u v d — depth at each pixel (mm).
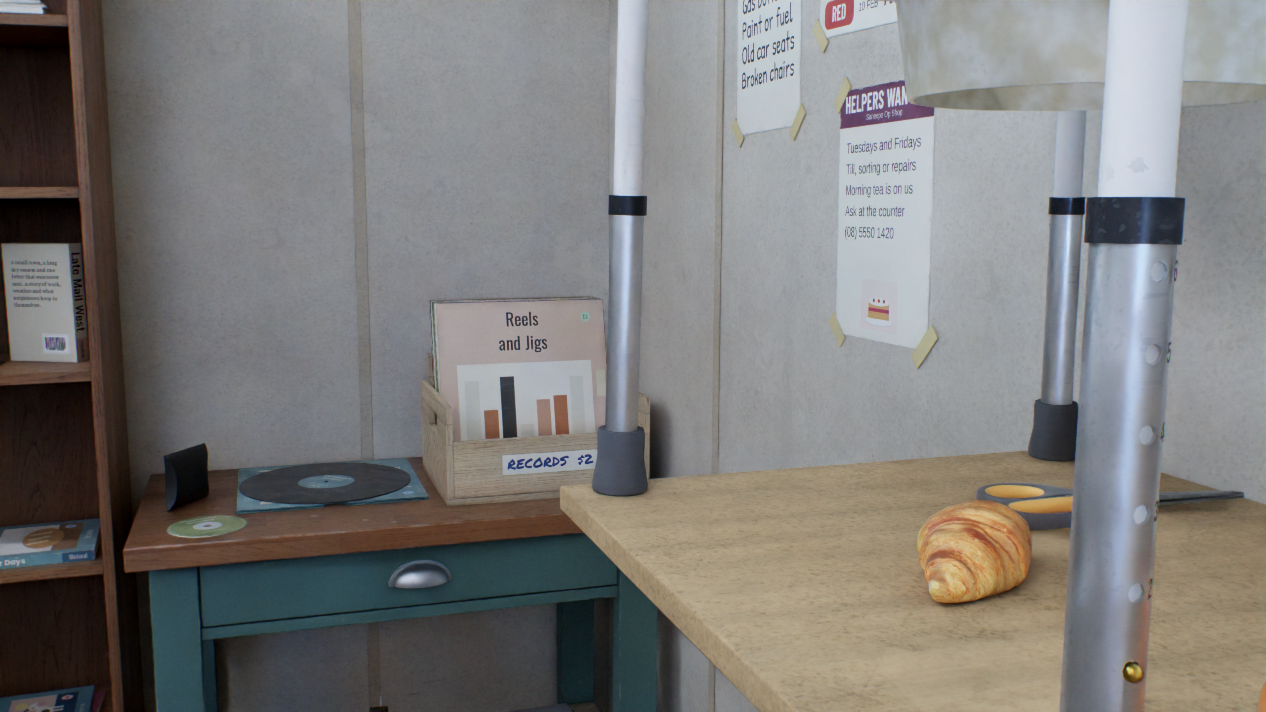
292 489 2039
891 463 969
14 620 2135
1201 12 543
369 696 2370
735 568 695
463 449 1952
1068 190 950
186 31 2095
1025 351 1108
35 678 2160
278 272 2202
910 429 1310
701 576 680
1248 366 858
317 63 2172
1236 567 700
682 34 1942
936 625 604
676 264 2016
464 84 2260
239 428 2220
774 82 1607
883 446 1369
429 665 2403
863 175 1384
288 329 2223
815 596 647
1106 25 550
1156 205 345
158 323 2150
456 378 2125
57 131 2045
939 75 615
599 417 2200
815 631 595
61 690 2126
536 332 2178
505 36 2272
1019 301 1113
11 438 2091
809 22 1503
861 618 613
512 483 1986
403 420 2315
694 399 1960
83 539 1976
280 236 2195
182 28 2093
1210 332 891
